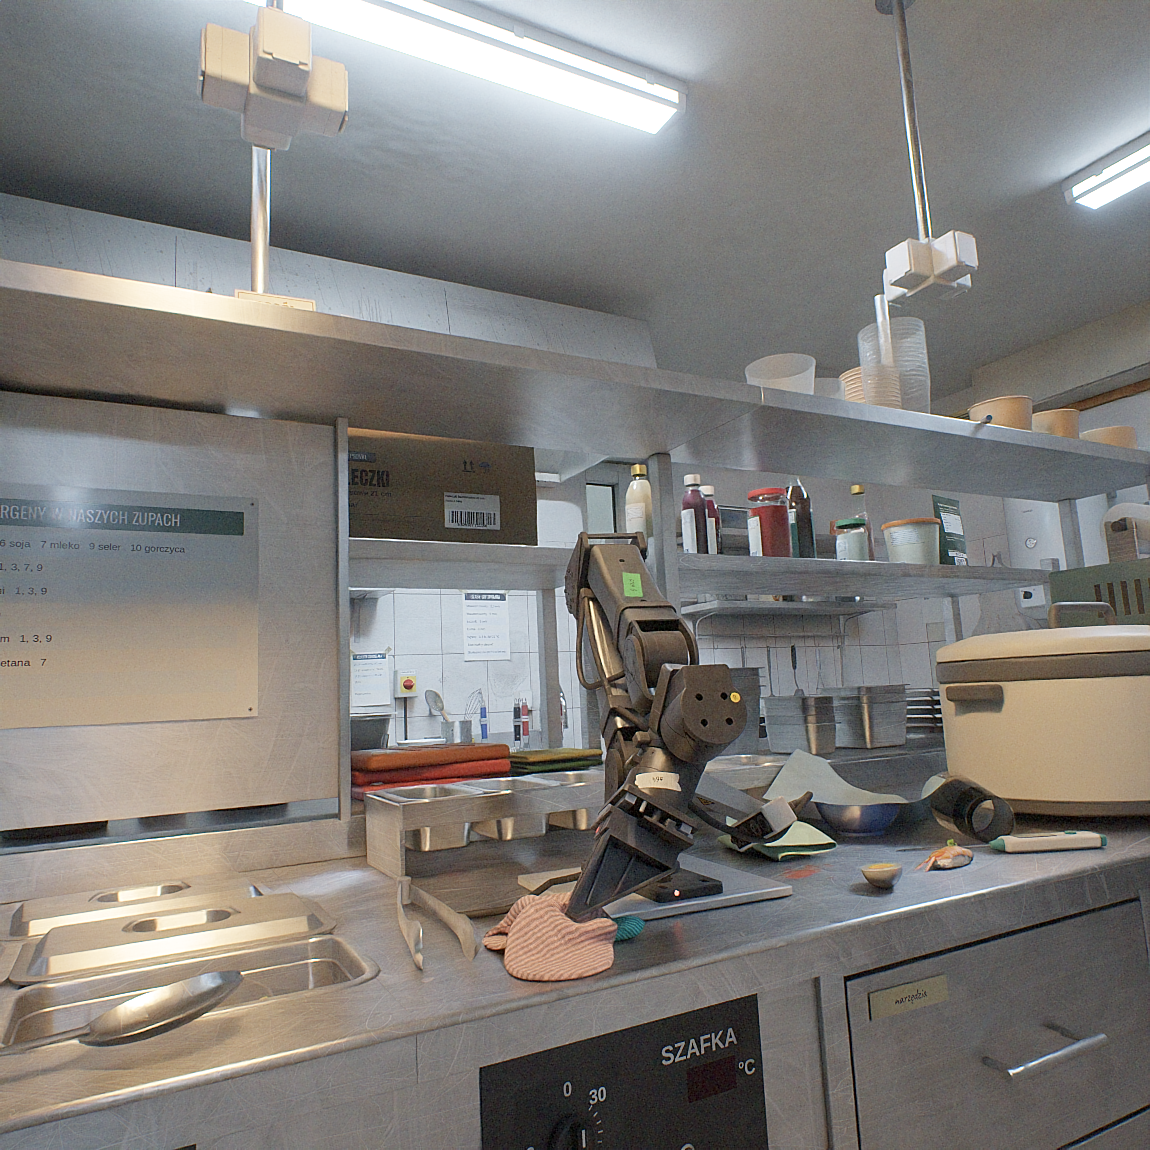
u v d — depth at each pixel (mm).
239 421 1166
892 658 4702
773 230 2780
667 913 781
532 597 3708
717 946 688
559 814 1154
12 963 724
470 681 3513
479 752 1399
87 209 2486
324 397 1139
